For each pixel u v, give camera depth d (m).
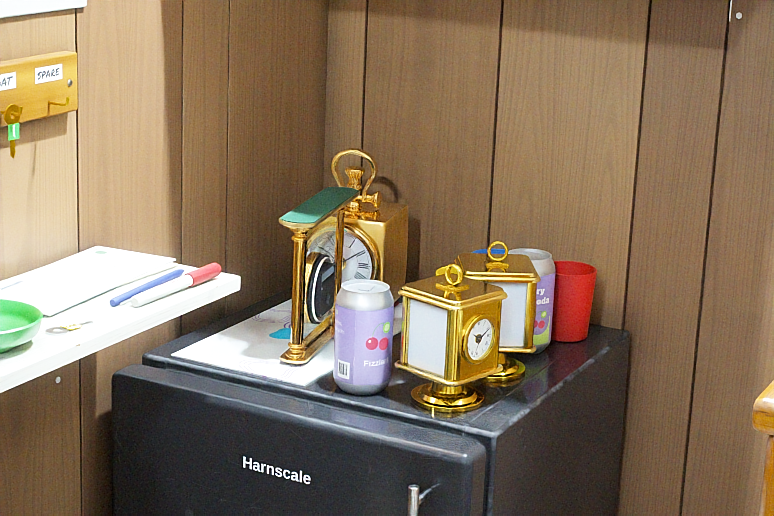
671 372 2.109
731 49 1.977
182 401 1.824
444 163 2.199
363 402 1.791
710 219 2.038
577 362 1.954
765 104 1.972
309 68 2.210
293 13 2.149
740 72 1.978
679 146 2.036
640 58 2.034
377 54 2.211
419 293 1.752
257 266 2.172
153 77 1.889
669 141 2.041
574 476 1.974
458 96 2.167
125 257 1.795
